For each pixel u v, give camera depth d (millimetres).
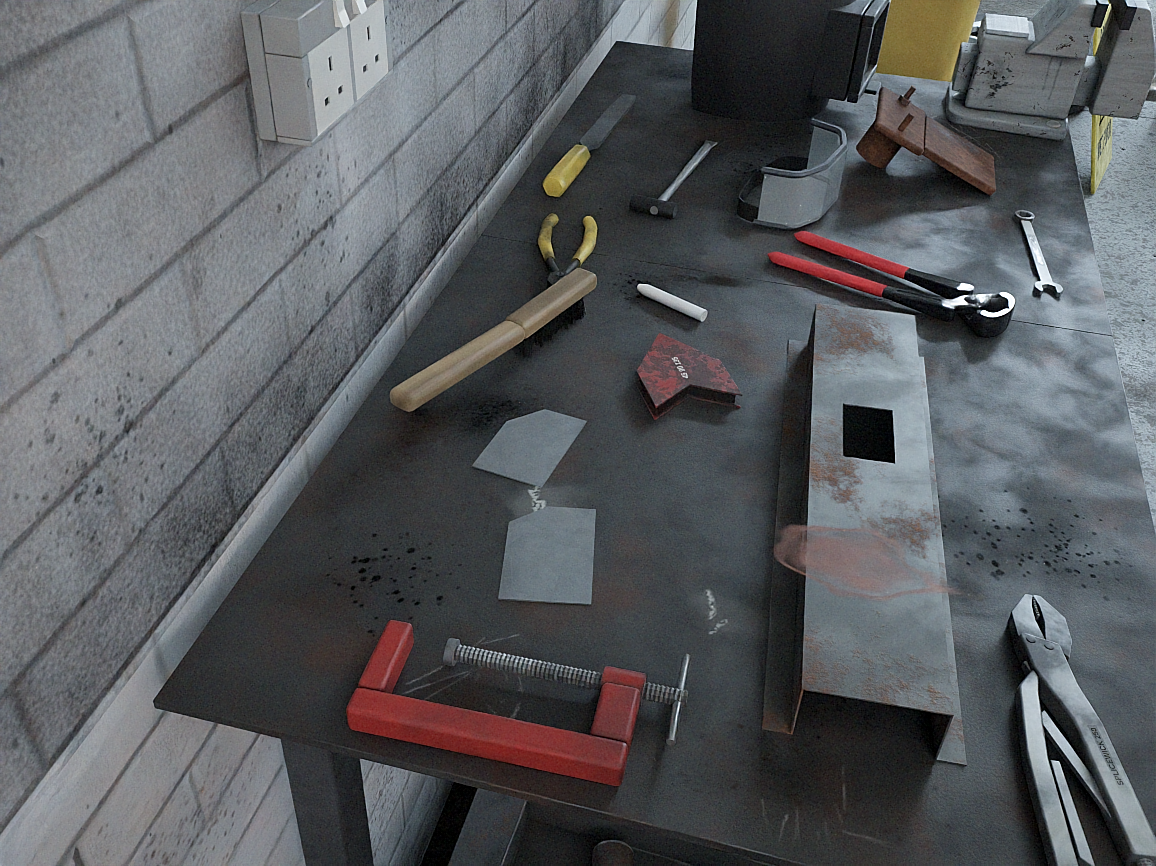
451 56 1106
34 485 606
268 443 869
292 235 844
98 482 662
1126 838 645
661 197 1268
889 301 1132
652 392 967
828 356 968
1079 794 684
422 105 1054
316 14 733
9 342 566
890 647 710
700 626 777
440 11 1056
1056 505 894
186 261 709
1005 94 1476
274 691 720
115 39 603
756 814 663
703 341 1061
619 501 877
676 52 1675
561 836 1416
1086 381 1033
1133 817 655
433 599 787
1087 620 797
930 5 2087
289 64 729
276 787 1019
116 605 705
